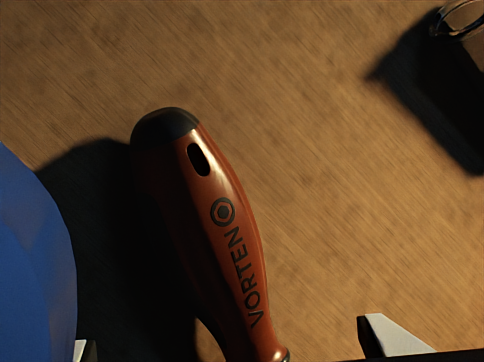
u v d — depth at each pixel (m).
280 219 0.386
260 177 0.382
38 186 0.081
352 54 0.399
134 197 0.359
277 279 0.386
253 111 0.380
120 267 0.357
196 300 0.351
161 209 0.341
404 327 0.414
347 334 0.401
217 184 0.343
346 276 0.400
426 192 0.417
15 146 0.339
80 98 0.349
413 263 0.415
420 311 0.417
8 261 0.068
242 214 0.347
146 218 0.347
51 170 0.345
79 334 0.351
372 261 0.406
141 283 0.361
